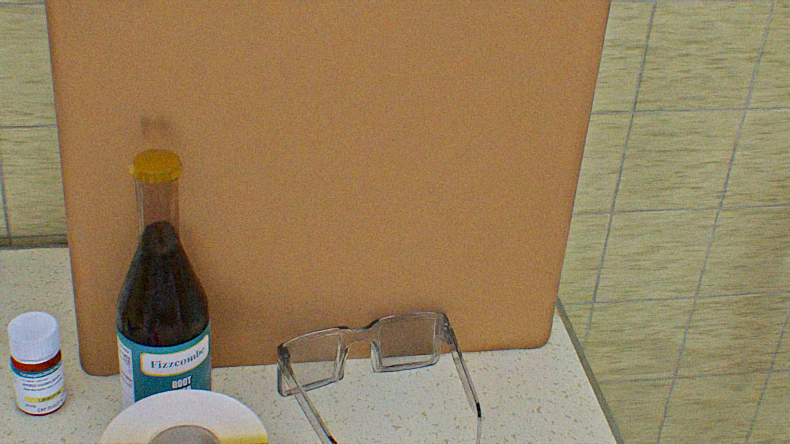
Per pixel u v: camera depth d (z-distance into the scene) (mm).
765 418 1374
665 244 1200
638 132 1118
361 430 892
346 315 926
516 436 899
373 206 871
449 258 911
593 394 943
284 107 810
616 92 1088
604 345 1264
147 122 802
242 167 833
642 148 1129
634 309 1243
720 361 1308
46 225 1062
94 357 904
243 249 872
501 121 850
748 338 1296
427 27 796
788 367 1332
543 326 967
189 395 759
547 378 955
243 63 787
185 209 844
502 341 969
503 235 907
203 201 843
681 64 1084
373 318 933
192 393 761
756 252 1228
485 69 823
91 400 897
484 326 957
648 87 1091
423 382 940
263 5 765
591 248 1186
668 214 1179
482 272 925
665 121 1116
